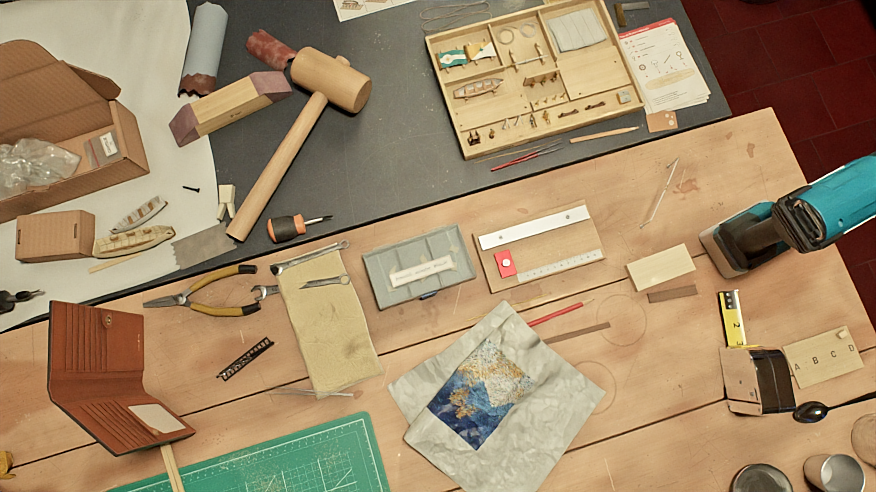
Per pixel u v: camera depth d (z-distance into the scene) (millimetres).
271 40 871
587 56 870
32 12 895
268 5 900
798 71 1719
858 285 1575
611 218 805
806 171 1648
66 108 783
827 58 1729
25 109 756
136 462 730
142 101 862
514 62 864
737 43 1738
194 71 845
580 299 780
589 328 769
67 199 819
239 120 856
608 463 733
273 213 825
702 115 863
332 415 745
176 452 733
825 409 740
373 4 900
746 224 724
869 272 1583
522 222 789
